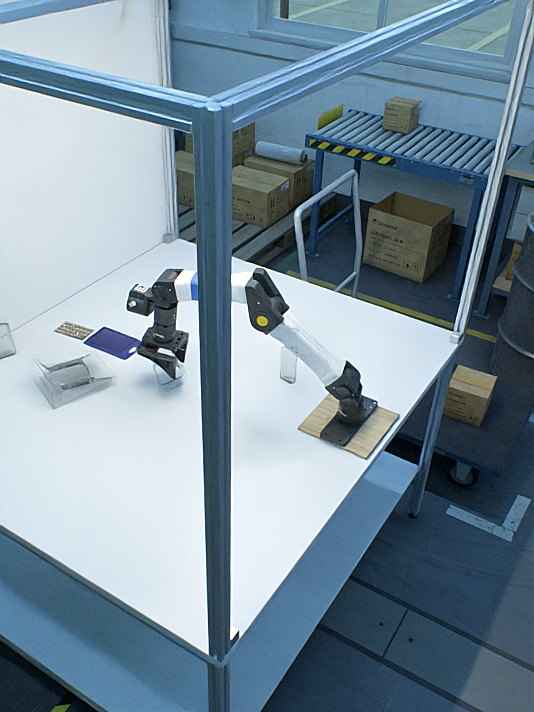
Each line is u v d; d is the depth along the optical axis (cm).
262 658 190.7
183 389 190.7
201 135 72.3
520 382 318.6
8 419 178.9
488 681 211.7
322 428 178.5
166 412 183.0
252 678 186.2
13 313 207.7
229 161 74.8
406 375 198.8
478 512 264.7
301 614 201.8
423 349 209.1
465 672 213.7
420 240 385.6
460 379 272.2
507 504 268.3
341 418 178.3
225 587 118.2
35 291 212.1
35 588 205.8
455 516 262.6
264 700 181.6
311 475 166.8
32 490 160.3
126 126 220.7
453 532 256.7
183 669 187.5
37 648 190.9
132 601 138.3
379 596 234.0
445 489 273.4
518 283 304.6
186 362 200.3
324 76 87.2
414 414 277.3
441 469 282.0
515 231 338.9
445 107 400.5
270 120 463.7
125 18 205.0
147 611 136.6
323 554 218.8
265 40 435.0
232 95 74.4
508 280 363.4
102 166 217.8
